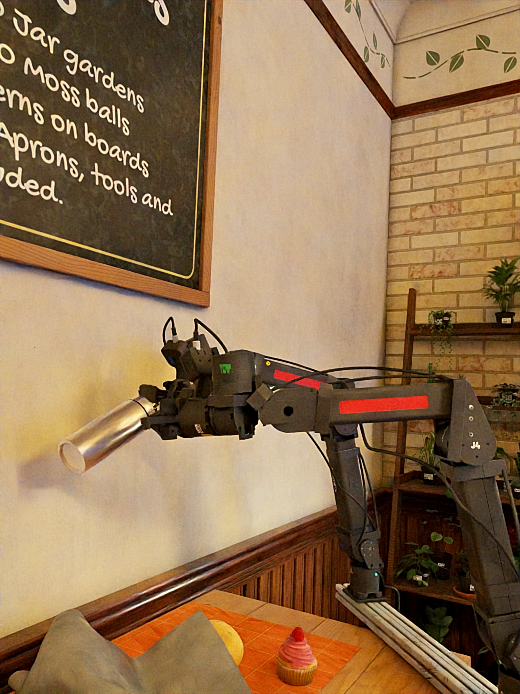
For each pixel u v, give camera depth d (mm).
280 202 1796
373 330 2537
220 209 1510
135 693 848
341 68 2222
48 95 1031
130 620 1189
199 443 1427
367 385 2469
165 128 1306
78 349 1096
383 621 1112
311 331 1988
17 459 983
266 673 953
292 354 1864
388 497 2574
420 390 802
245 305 1616
